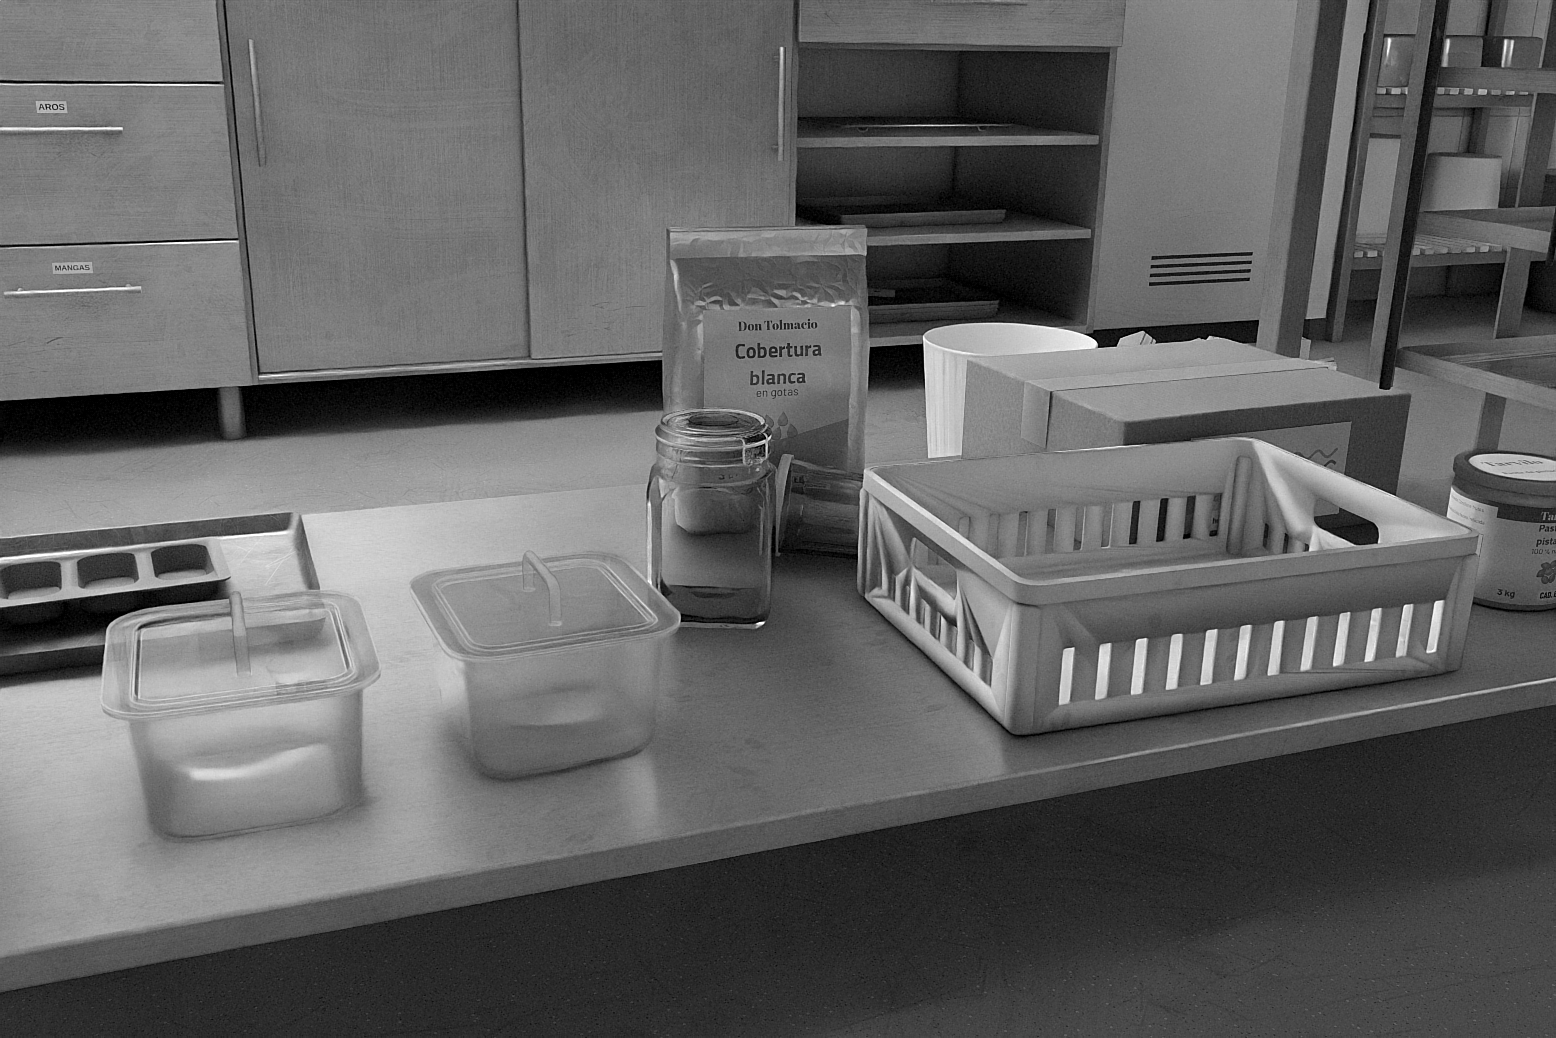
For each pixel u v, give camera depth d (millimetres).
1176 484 1425
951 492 1346
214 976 1168
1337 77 3454
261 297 2570
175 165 2441
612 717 1105
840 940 1230
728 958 1203
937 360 2151
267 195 2525
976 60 3518
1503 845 1395
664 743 1067
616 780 1014
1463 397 3134
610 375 3177
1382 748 1581
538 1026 1117
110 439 2627
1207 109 3353
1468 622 1194
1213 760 1096
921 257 3714
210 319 2531
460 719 1025
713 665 1198
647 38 2655
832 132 3005
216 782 1001
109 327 2478
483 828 950
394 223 2613
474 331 2720
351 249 2600
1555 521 1317
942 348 2133
